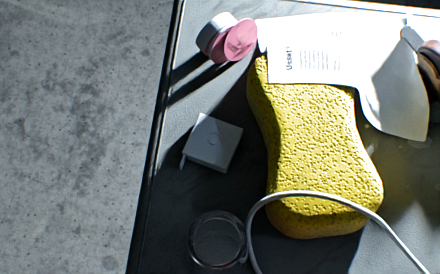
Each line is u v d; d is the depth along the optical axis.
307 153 0.692
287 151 0.693
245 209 0.731
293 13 0.822
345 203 0.661
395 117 0.772
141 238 0.717
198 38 0.766
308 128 0.703
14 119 1.574
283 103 0.712
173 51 0.801
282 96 0.715
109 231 1.480
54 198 1.506
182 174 0.744
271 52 0.734
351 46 0.800
